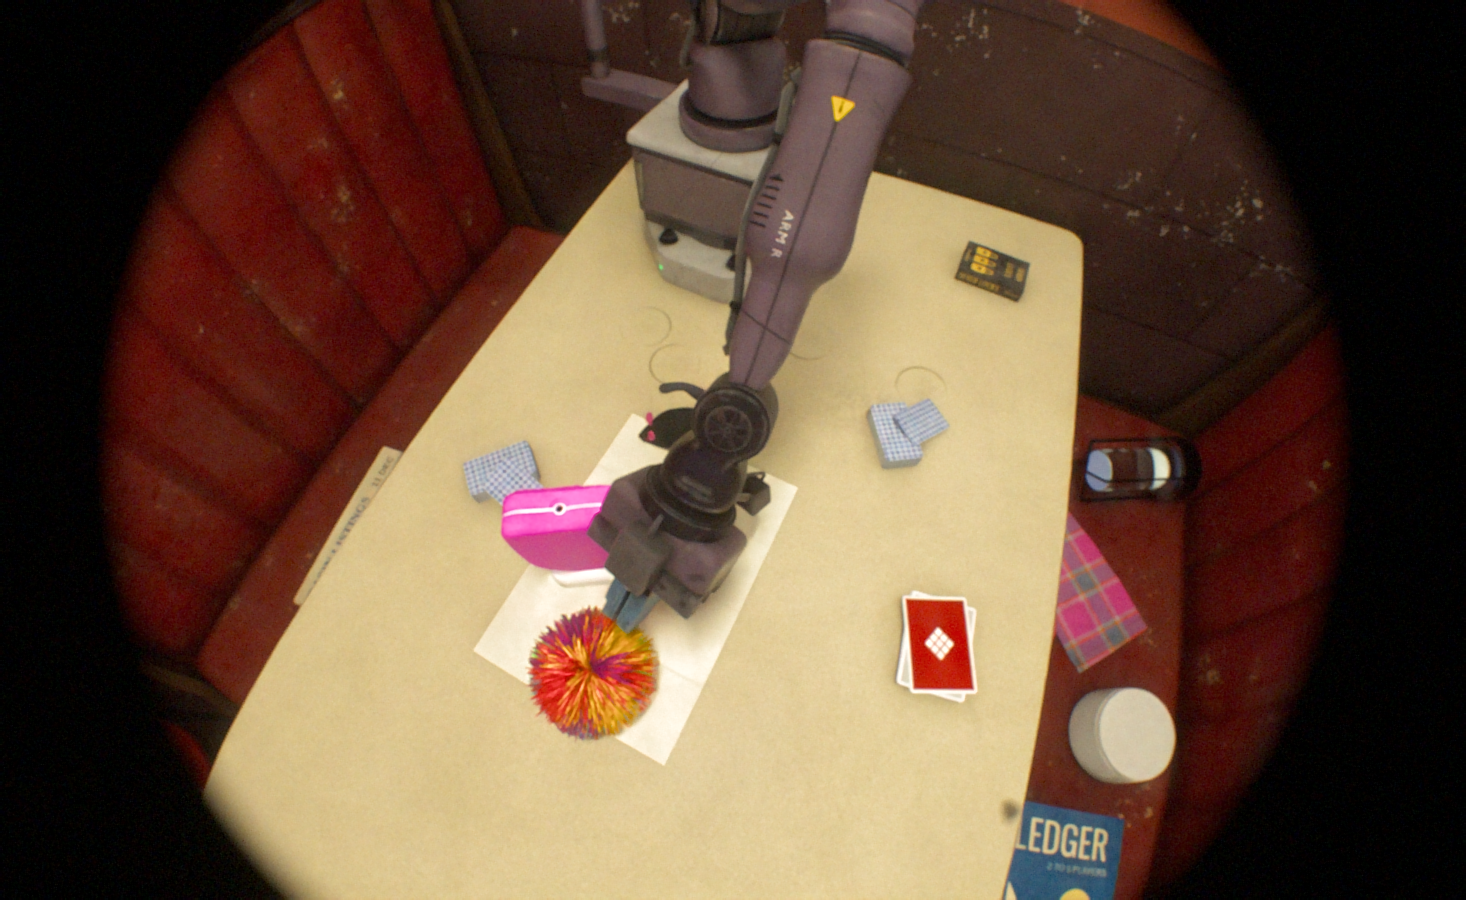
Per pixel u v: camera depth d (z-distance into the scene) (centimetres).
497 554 54.9
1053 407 64.1
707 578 34.8
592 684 41.9
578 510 43.2
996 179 79.7
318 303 83.5
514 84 96.9
